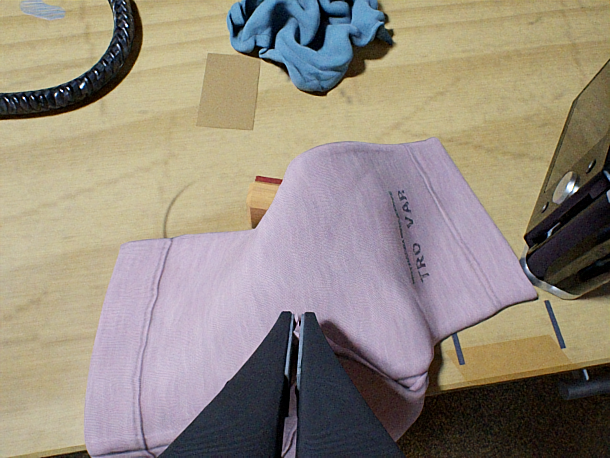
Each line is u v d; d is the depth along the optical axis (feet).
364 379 0.649
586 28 1.018
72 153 0.842
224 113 0.889
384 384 0.645
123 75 0.912
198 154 0.854
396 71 0.948
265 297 0.636
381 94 0.925
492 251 0.791
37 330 0.724
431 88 0.936
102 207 0.806
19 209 0.797
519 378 0.742
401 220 0.741
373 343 0.666
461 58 0.969
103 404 0.665
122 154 0.846
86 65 0.917
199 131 0.872
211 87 0.910
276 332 0.569
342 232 0.667
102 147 0.850
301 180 0.665
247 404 0.457
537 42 0.996
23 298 0.741
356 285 0.663
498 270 0.778
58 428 0.674
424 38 0.985
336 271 0.657
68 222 0.792
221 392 0.473
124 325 0.712
